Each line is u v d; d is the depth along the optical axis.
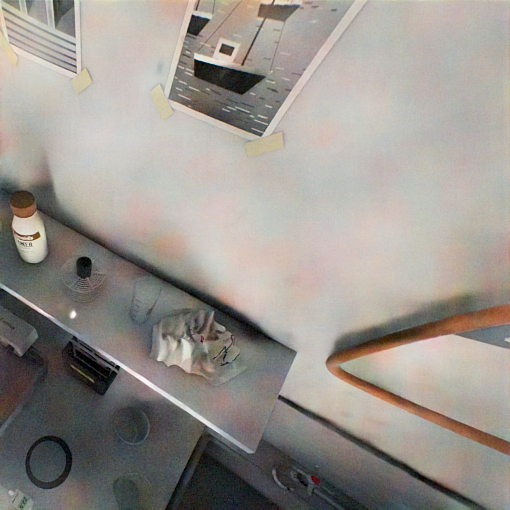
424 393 0.521
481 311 0.374
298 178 0.376
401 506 0.766
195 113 0.385
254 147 0.375
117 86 0.419
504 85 0.300
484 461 0.577
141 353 0.582
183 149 0.427
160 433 0.935
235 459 0.905
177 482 0.882
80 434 0.933
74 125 0.504
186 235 0.532
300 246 0.434
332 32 0.302
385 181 0.347
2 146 0.651
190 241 0.537
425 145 0.324
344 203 0.373
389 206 0.360
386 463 0.675
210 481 0.989
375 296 0.435
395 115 0.318
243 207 0.438
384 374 0.526
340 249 0.410
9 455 0.909
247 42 0.324
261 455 0.896
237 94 0.350
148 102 0.410
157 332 0.569
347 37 0.302
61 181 0.620
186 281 0.619
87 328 0.604
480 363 0.453
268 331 0.591
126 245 0.645
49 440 0.808
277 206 0.411
